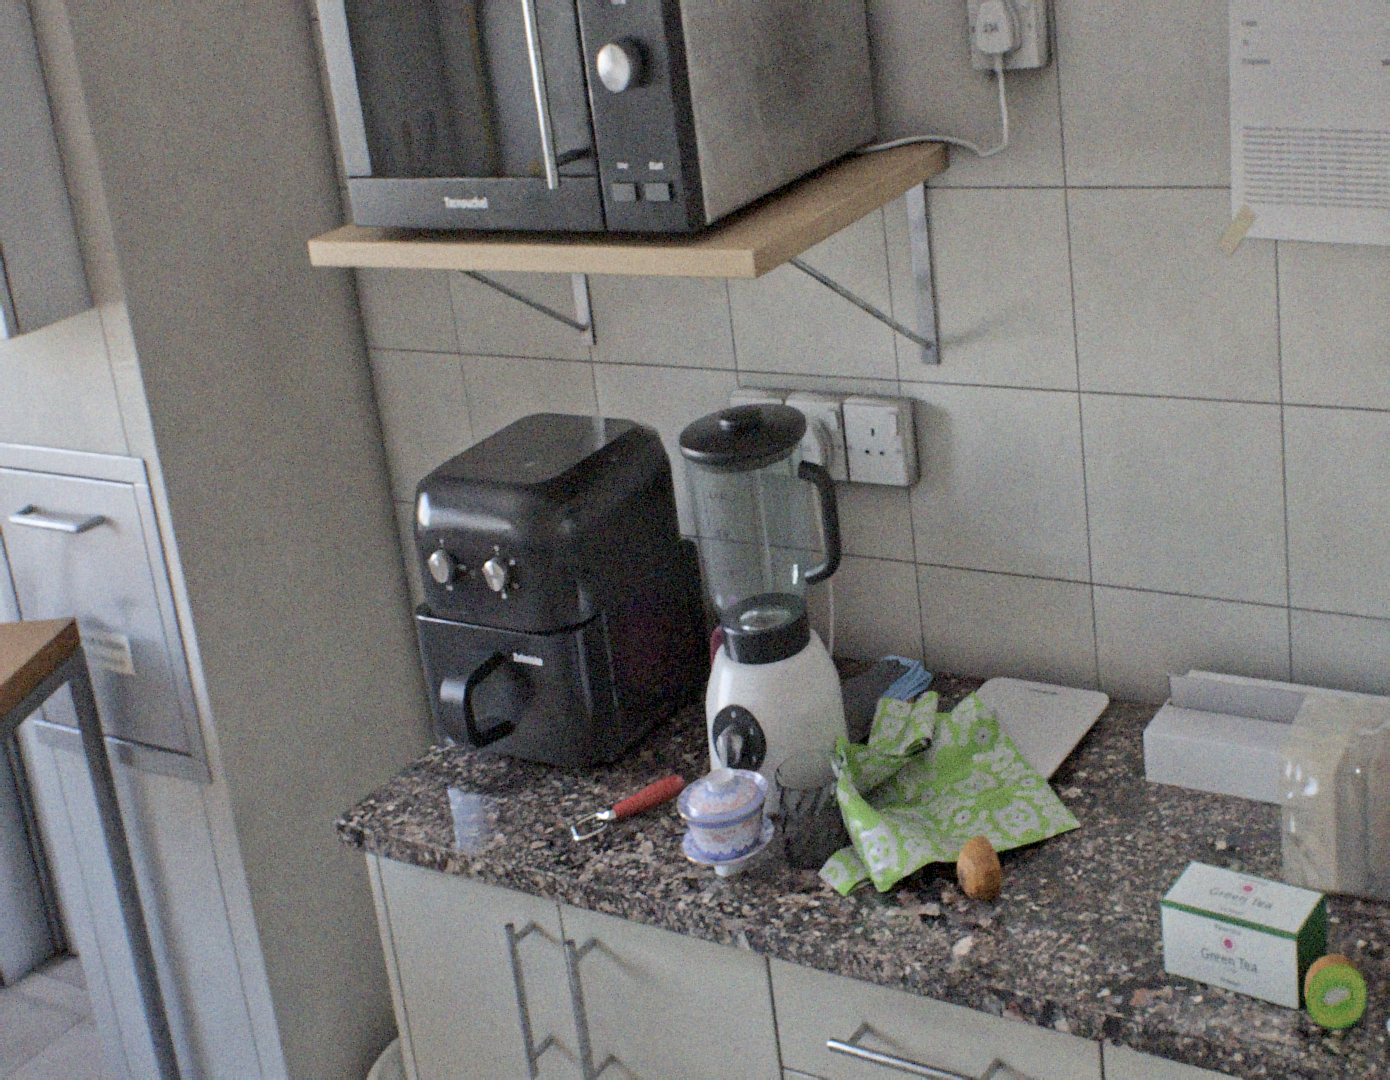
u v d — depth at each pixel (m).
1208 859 1.983
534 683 2.282
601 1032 2.235
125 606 2.669
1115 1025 1.779
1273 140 2.016
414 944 2.376
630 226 1.967
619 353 2.586
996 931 1.922
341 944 2.878
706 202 1.948
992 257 2.237
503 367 2.709
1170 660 2.269
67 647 2.689
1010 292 2.238
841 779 2.053
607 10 1.902
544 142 1.937
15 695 2.563
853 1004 2.006
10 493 2.738
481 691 2.336
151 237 2.503
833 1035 2.035
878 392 2.379
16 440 2.695
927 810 2.140
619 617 2.318
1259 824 2.028
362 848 2.309
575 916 2.200
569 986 2.242
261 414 2.680
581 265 2.018
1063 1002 1.805
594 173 1.971
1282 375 2.088
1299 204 2.021
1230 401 2.130
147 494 2.563
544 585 2.240
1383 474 2.060
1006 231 2.218
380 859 2.362
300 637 2.769
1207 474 2.172
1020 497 2.314
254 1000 2.788
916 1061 1.931
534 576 2.238
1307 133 1.994
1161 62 2.058
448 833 2.256
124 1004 2.984
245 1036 2.829
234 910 2.748
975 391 2.304
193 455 2.583
